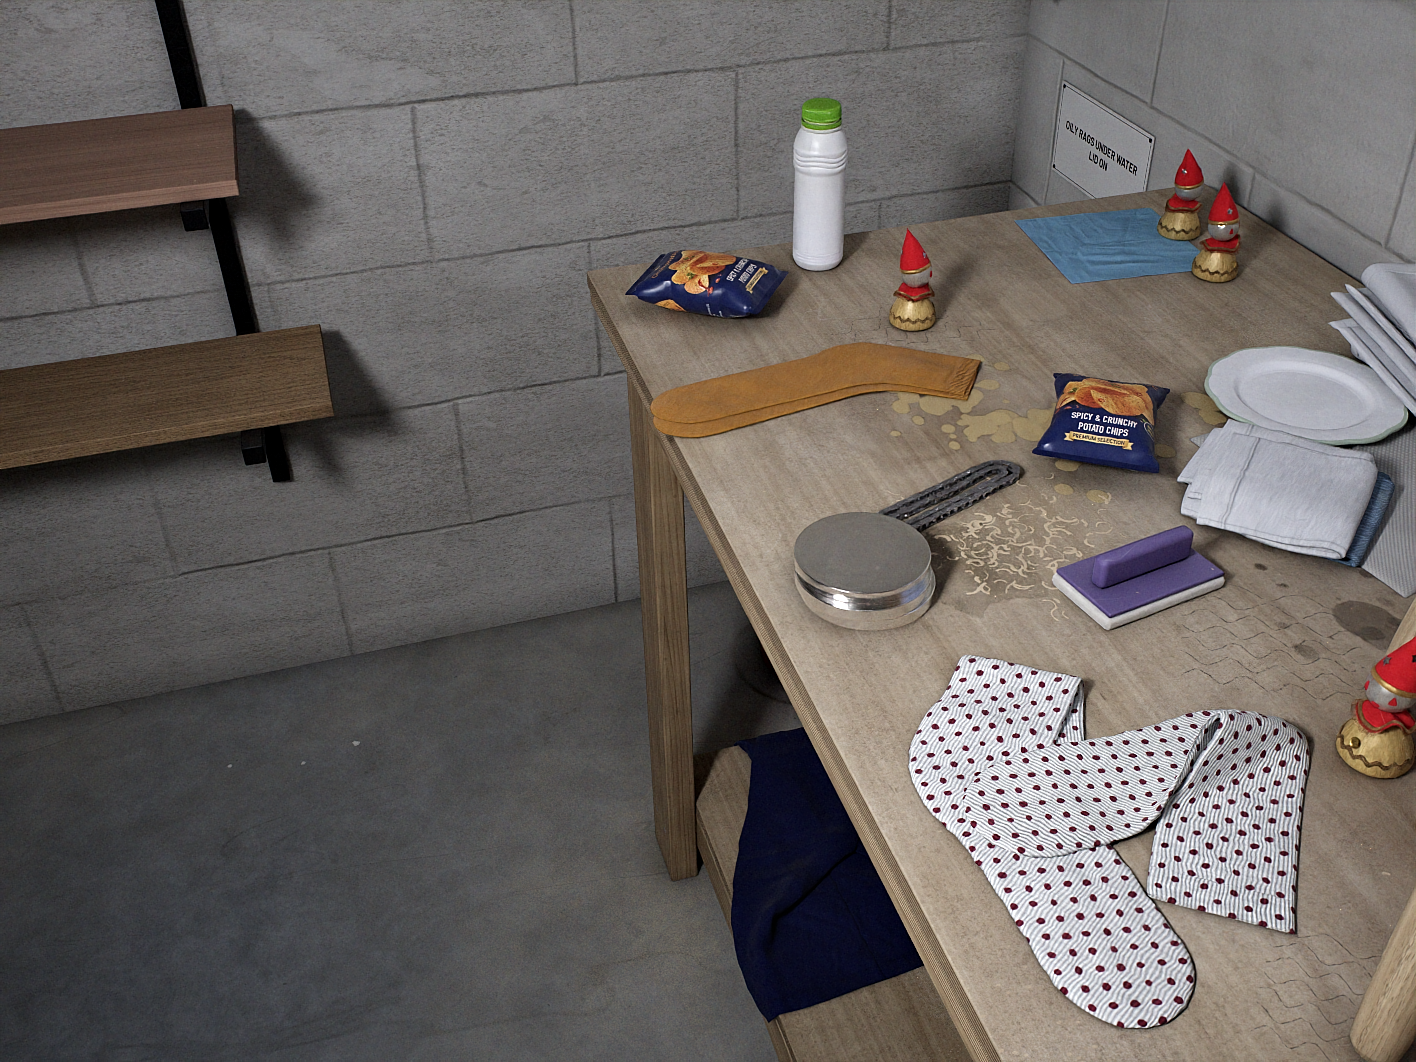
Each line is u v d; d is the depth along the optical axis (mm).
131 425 1659
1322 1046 713
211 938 1831
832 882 1700
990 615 999
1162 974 745
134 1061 1685
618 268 1480
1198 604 1005
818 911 1667
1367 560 1042
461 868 1920
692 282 1357
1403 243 1384
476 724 2152
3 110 1682
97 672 2166
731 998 1743
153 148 1576
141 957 1808
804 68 1950
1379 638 972
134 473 1997
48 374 1764
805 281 1447
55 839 1975
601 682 2226
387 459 2105
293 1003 1748
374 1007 1741
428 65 1798
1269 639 973
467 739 2126
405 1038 1704
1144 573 1012
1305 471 1088
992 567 1045
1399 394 1193
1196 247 1499
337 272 1917
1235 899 784
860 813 878
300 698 2207
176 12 1653
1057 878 799
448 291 1981
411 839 1964
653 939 1818
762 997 1590
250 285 1892
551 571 2314
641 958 1794
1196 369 1284
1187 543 1012
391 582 2232
